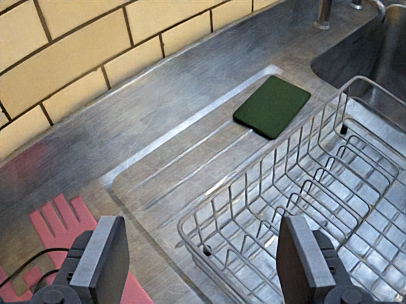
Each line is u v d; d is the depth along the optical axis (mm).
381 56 1130
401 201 544
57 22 463
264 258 512
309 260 84
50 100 540
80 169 632
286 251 101
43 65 491
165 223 559
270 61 782
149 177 616
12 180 555
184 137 669
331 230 529
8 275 502
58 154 601
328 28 851
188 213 430
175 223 561
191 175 614
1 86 458
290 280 93
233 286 368
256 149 640
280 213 530
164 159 641
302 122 507
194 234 544
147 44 611
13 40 429
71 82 549
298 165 580
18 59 453
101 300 79
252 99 704
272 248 521
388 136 627
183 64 684
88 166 635
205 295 483
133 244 535
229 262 491
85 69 553
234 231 545
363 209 545
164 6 581
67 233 549
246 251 502
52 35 471
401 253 486
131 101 650
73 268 87
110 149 656
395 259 460
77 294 71
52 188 609
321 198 567
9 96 478
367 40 959
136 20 561
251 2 724
